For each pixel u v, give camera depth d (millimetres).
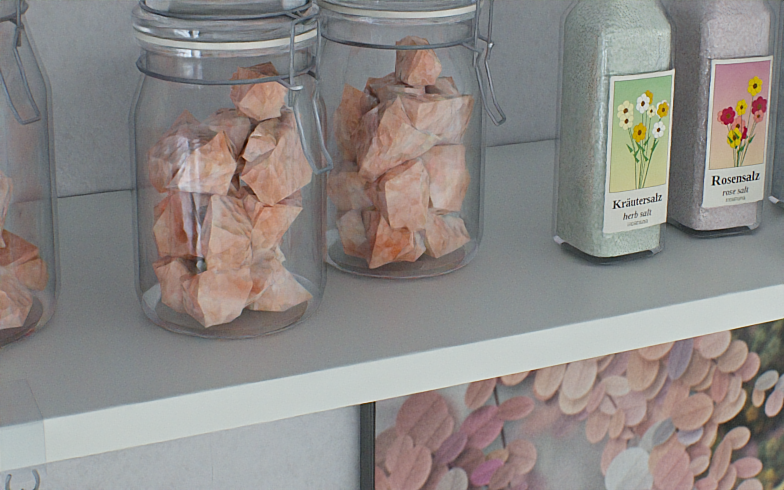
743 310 890
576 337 835
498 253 942
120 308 836
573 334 834
